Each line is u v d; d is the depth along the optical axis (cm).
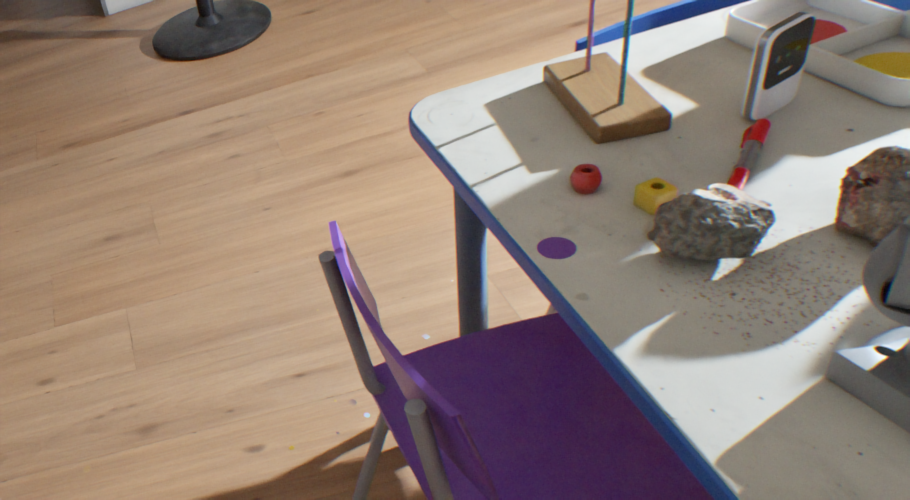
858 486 51.4
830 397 56.3
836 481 52.0
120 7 314.8
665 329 64.3
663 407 59.3
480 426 92.2
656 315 65.6
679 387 60.1
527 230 77.2
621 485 82.0
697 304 65.3
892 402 53.2
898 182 62.5
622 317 66.4
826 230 67.2
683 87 86.9
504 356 98.1
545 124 88.9
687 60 90.4
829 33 86.2
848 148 73.5
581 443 87.1
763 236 66.1
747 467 54.2
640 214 74.6
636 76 90.8
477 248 105.2
